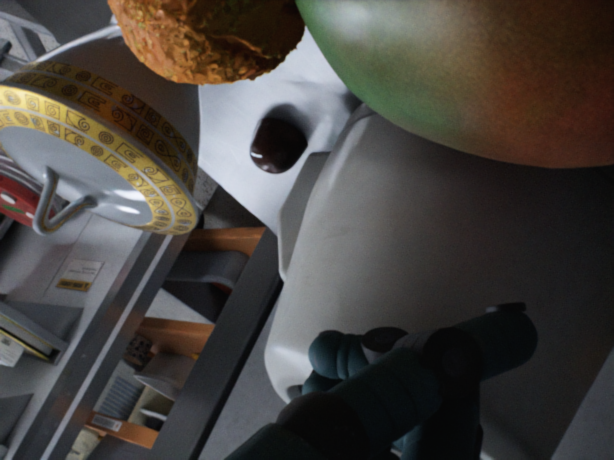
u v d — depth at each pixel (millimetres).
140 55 259
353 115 346
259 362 660
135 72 328
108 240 2743
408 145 303
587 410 472
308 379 261
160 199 334
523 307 213
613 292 299
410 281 282
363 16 190
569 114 179
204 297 3210
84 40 338
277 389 330
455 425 205
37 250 3020
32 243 3079
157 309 4947
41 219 335
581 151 190
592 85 171
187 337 2640
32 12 425
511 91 178
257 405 634
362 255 293
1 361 2466
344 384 193
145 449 2477
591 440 461
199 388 689
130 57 332
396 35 186
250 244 2708
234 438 628
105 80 319
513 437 279
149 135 320
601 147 188
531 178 289
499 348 204
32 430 2378
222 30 243
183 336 2652
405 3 179
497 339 204
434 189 290
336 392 191
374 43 193
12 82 310
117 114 314
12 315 2392
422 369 194
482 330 205
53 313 2521
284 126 414
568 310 287
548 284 284
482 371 204
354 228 300
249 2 245
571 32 163
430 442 198
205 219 3283
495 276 280
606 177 298
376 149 311
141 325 2777
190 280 2856
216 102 427
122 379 5415
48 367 2521
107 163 319
